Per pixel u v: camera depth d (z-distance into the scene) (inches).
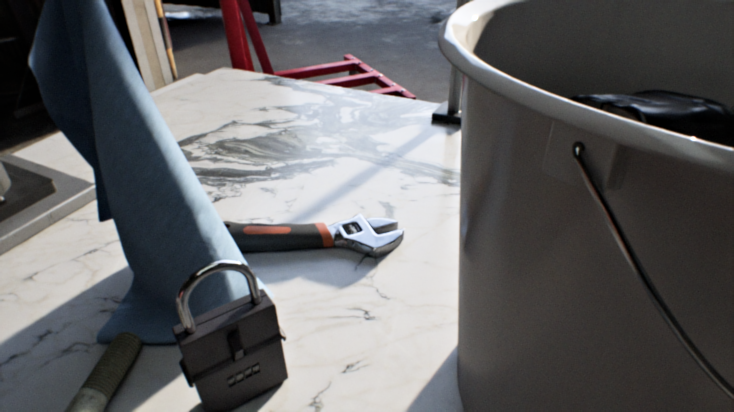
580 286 7.14
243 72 39.04
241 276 15.89
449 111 30.40
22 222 20.56
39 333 16.21
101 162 13.48
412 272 18.45
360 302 17.17
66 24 12.32
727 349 6.21
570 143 5.59
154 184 13.65
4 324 16.57
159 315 16.64
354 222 20.27
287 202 22.77
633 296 6.55
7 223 20.53
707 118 9.99
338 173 25.02
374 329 16.12
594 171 5.49
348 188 23.74
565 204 6.66
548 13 12.04
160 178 13.67
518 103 6.03
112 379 13.82
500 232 8.30
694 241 5.58
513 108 6.87
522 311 8.56
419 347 15.46
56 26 12.03
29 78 111.85
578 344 7.77
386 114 31.41
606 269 6.63
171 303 16.22
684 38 12.41
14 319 16.76
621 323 6.94
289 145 27.86
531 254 7.71
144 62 109.29
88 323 16.60
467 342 11.68
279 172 25.21
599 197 5.40
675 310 6.26
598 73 13.28
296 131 29.45
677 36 12.45
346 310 16.86
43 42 11.50
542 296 7.91
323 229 19.65
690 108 10.08
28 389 14.34
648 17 12.41
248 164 26.00
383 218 20.48
